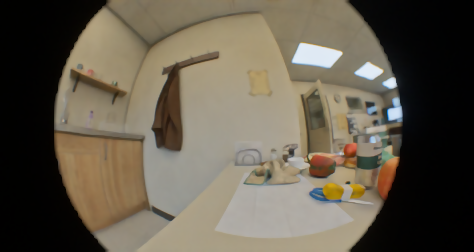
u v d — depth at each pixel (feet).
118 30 1.742
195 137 2.341
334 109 6.800
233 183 0.896
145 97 3.089
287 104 2.002
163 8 2.075
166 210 2.228
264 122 2.061
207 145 2.248
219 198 0.614
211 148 2.218
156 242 0.172
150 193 2.441
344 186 0.298
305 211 0.336
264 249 0.185
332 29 2.169
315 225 0.217
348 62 3.670
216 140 2.221
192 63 2.722
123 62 2.711
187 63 2.742
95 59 1.341
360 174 0.287
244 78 2.307
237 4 2.429
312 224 0.231
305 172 0.923
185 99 2.579
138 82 3.483
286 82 2.070
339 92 6.769
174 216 2.138
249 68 2.323
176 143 2.316
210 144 2.237
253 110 2.148
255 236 0.259
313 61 5.127
